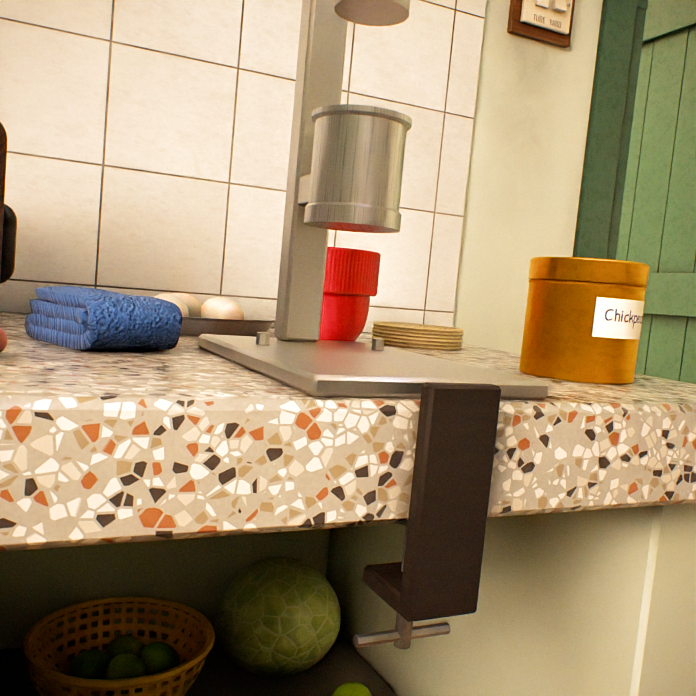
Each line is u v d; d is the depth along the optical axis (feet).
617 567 1.822
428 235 3.418
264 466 1.125
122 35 2.758
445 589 1.242
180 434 1.064
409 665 2.699
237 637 2.687
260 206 3.061
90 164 2.763
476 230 3.561
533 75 3.595
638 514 1.770
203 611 3.196
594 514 1.900
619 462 1.442
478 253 3.582
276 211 3.093
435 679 2.538
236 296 3.063
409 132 3.313
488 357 2.418
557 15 3.531
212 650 2.974
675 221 6.957
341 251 2.167
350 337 2.262
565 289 1.829
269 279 3.115
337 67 1.860
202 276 2.993
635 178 7.417
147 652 2.665
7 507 0.976
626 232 7.491
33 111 2.661
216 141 2.952
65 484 1.004
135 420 1.034
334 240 3.220
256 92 2.998
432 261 3.443
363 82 3.191
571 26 3.609
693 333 6.722
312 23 1.821
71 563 2.935
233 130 2.976
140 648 2.723
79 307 1.609
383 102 3.242
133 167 2.830
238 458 1.106
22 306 2.722
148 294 2.910
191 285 2.978
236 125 2.979
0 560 2.821
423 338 2.568
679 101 6.983
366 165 1.550
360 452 1.194
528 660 2.105
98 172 2.779
